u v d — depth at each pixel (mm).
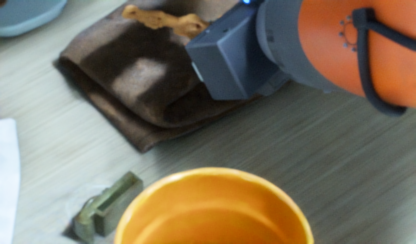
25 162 1065
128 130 1074
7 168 1051
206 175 904
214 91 972
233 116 1100
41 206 1037
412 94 801
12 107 1103
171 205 916
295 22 878
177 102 1076
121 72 1079
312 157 1073
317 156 1073
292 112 1103
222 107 1082
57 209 1035
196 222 933
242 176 901
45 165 1064
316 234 1023
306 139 1085
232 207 924
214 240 948
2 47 1147
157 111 1046
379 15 791
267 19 911
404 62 787
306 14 864
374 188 1053
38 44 1150
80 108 1103
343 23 820
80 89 1117
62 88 1117
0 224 1021
